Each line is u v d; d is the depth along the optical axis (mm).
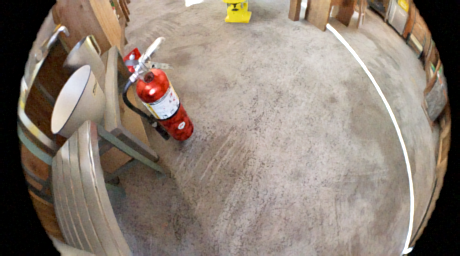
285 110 707
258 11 1125
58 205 155
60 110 325
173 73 849
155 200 568
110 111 414
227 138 668
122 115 752
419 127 582
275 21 1040
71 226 140
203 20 1096
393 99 702
